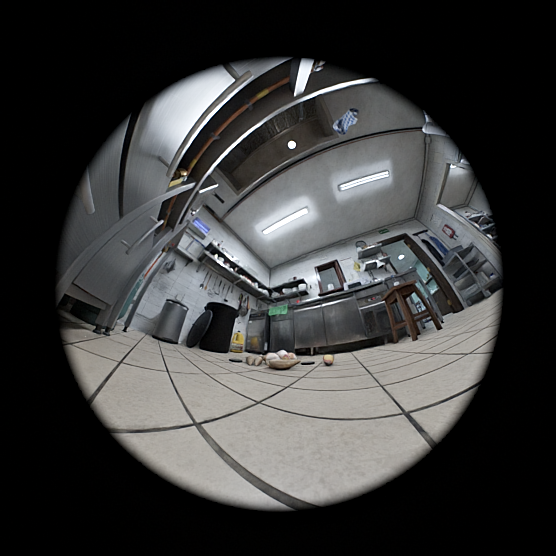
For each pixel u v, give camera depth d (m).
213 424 0.065
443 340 0.149
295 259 3.181
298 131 0.721
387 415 0.050
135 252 0.205
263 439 0.056
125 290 0.222
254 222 2.264
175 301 0.834
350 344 1.453
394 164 0.797
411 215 1.467
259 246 2.866
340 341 1.143
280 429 0.075
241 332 1.874
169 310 0.764
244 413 0.105
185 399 0.095
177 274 1.142
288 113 0.454
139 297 0.434
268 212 2.070
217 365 0.419
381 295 1.108
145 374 0.099
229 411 0.102
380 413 0.060
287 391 0.207
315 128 0.655
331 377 0.283
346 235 2.425
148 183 0.093
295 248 2.914
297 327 1.563
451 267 0.679
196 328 0.914
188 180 0.246
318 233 2.471
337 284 4.413
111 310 0.148
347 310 1.283
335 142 0.851
